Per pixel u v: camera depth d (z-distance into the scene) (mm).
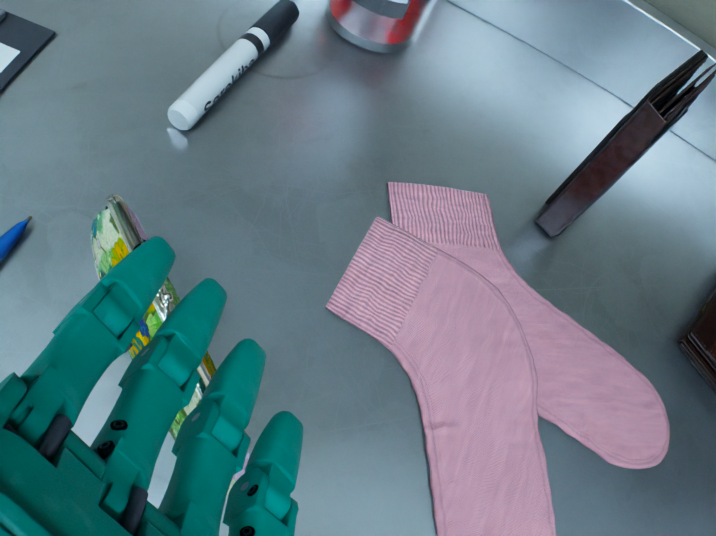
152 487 258
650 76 456
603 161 329
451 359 326
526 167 412
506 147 415
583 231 402
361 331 323
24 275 282
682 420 357
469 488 297
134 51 363
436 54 439
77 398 114
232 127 357
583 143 443
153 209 319
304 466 283
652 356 372
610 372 354
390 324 326
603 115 466
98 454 115
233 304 309
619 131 313
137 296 150
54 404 107
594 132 453
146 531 102
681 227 436
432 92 419
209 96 346
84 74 345
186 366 153
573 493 315
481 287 351
